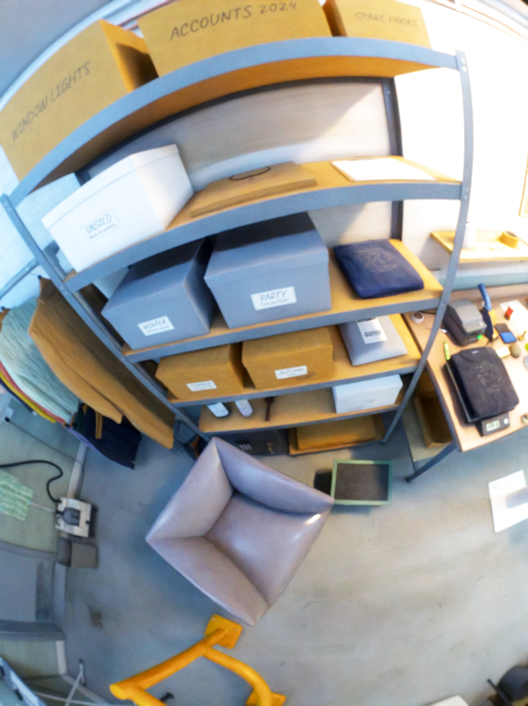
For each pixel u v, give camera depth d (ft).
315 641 2.745
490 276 3.141
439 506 3.891
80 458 7.021
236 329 2.517
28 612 2.404
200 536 3.543
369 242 2.770
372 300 2.277
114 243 1.736
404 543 3.690
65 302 2.631
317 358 2.914
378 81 1.340
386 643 2.240
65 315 2.623
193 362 3.142
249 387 3.477
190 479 3.641
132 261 1.834
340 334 3.637
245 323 2.479
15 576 2.888
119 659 2.455
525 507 2.741
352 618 2.930
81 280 1.923
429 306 2.168
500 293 3.306
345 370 3.227
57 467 5.441
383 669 1.749
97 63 0.611
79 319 2.852
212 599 2.324
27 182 1.092
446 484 4.126
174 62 0.782
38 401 3.033
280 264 1.955
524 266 2.782
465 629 1.635
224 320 2.662
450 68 0.500
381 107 1.613
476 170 1.865
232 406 4.749
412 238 2.894
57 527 4.617
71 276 1.920
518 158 1.411
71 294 2.026
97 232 1.632
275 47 0.672
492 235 2.410
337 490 4.221
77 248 1.709
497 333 3.002
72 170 1.817
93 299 3.174
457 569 2.782
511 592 1.609
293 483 3.230
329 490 4.999
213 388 3.410
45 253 1.927
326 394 4.375
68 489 6.084
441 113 1.442
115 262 1.824
